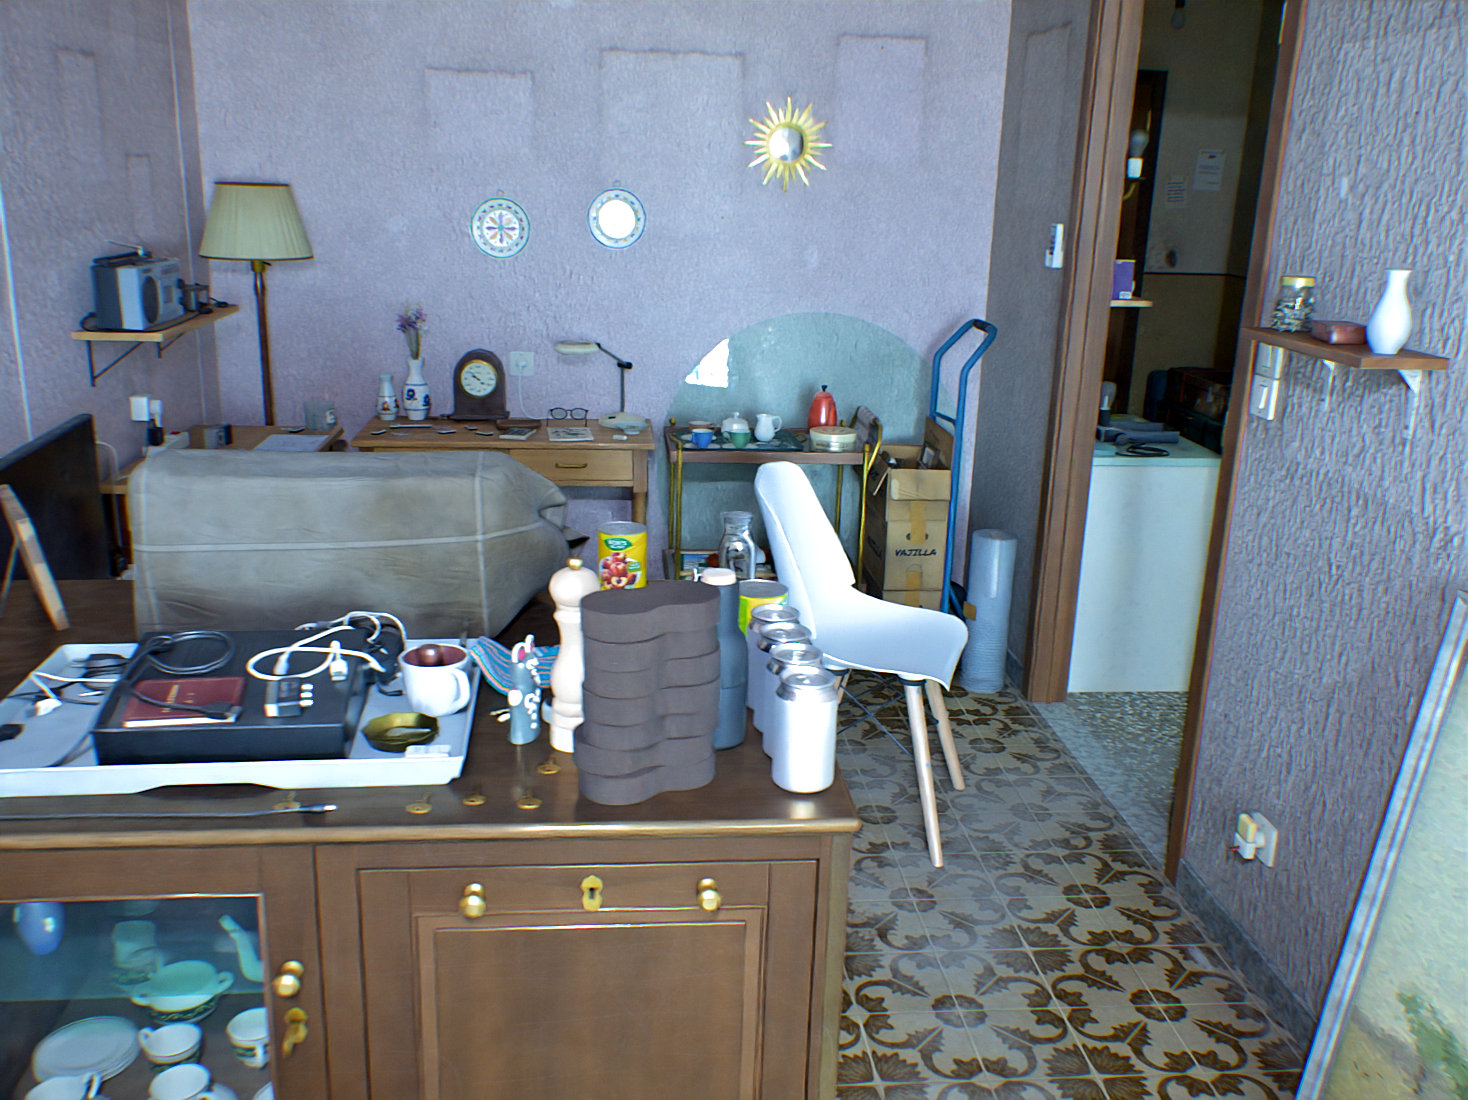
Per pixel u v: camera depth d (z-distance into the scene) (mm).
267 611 1704
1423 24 2131
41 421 3002
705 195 4349
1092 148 3581
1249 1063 2422
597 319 4432
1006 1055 2420
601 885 1358
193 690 1396
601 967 1389
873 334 4532
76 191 3201
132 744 1355
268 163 4198
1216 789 2831
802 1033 1433
